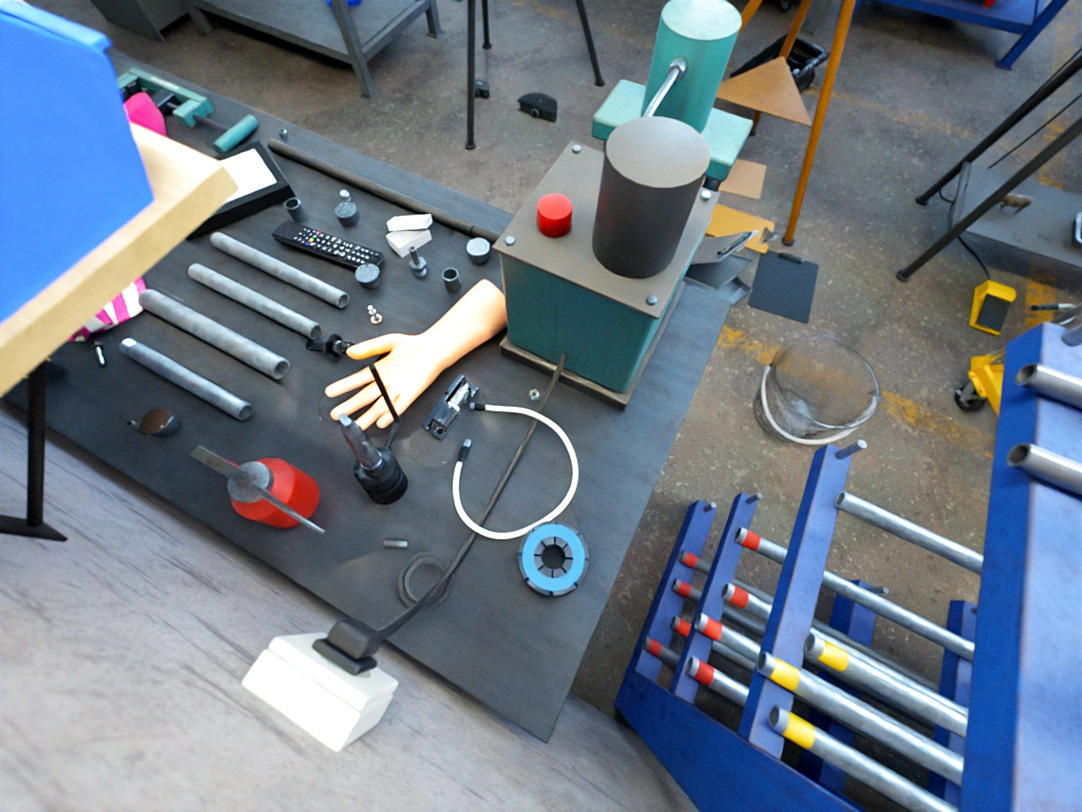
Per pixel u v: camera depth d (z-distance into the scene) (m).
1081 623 0.325
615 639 1.331
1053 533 0.351
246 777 0.243
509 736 0.567
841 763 0.553
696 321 0.787
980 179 1.813
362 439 0.534
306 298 0.800
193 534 0.648
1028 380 0.390
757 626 1.230
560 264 0.525
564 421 0.707
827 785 1.091
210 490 0.657
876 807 1.179
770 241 1.970
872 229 2.012
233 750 0.257
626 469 0.675
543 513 0.647
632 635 1.335
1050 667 0.313
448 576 0.586
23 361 0.227
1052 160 2.202
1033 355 0.426
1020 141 2.259
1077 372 0.410
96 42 0.219
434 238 0.861
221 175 0.273
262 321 0.779
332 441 0.690
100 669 0.261
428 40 2.585
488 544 0.629
